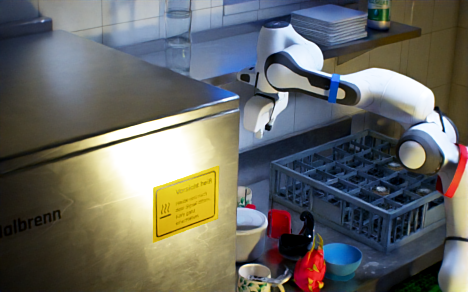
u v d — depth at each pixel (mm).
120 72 1869
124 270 1669
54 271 1549
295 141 3052
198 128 1696
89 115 1609
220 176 1780
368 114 3350
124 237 1644
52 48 2036
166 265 1746
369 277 2393
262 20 2776
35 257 1510
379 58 3295
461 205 2017
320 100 3121
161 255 1728
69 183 1516
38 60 1939
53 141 1481
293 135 3039
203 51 2530
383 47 3293
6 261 1468
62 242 1543
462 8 3574
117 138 1562
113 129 1552
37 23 2168
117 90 1752
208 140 1725
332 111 3188
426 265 2541
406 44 3393
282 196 2874
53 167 1482
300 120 3076
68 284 1581
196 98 1720
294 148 3060
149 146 1622
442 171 2029
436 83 3627
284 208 2789
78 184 1531
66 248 1553
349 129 3251
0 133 1508
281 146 3007
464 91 3667
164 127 1635
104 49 2038
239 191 2702
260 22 2772
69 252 1561
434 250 2548
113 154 1567
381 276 2385
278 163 2821
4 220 1441
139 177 1627
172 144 1661
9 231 1455
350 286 2345
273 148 2981
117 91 1746
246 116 2264
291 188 2905
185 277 1796
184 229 1751
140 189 1637
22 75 1830
